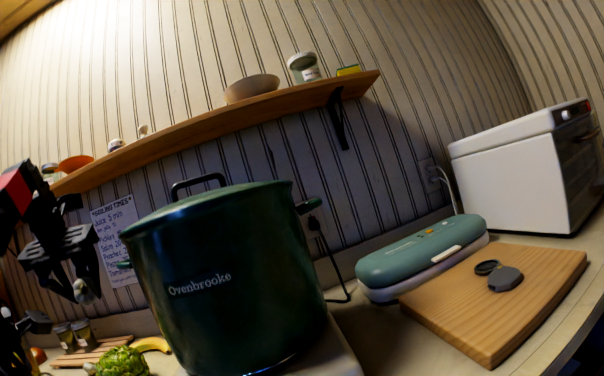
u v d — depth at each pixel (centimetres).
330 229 77.9
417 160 83.5
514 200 51.0
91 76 69.9
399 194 81.6
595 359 27.8
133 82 72.3
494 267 38.7
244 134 76.5
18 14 55.5
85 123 68.7
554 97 79.2
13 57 61.9
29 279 59.8
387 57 85.0
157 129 72.8
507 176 51.7
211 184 74.2
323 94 69.4
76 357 46.5
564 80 70.1
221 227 28.2
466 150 64.9
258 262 29.8
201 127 62.2
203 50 76.3
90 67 69.7
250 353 27.1
